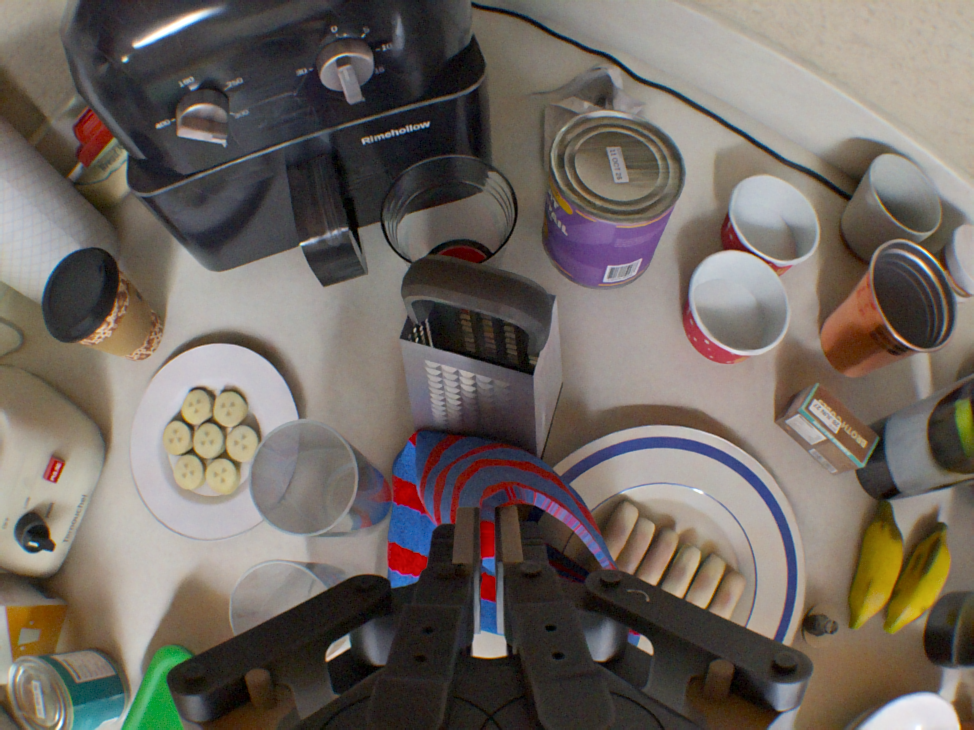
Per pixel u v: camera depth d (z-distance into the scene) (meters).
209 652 0.108
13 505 0.392
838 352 0.472
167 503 0.477
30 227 0.418
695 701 0.102
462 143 0.446
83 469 0.461
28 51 0.434
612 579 0.134
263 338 0.527
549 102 0.583
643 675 0.128
